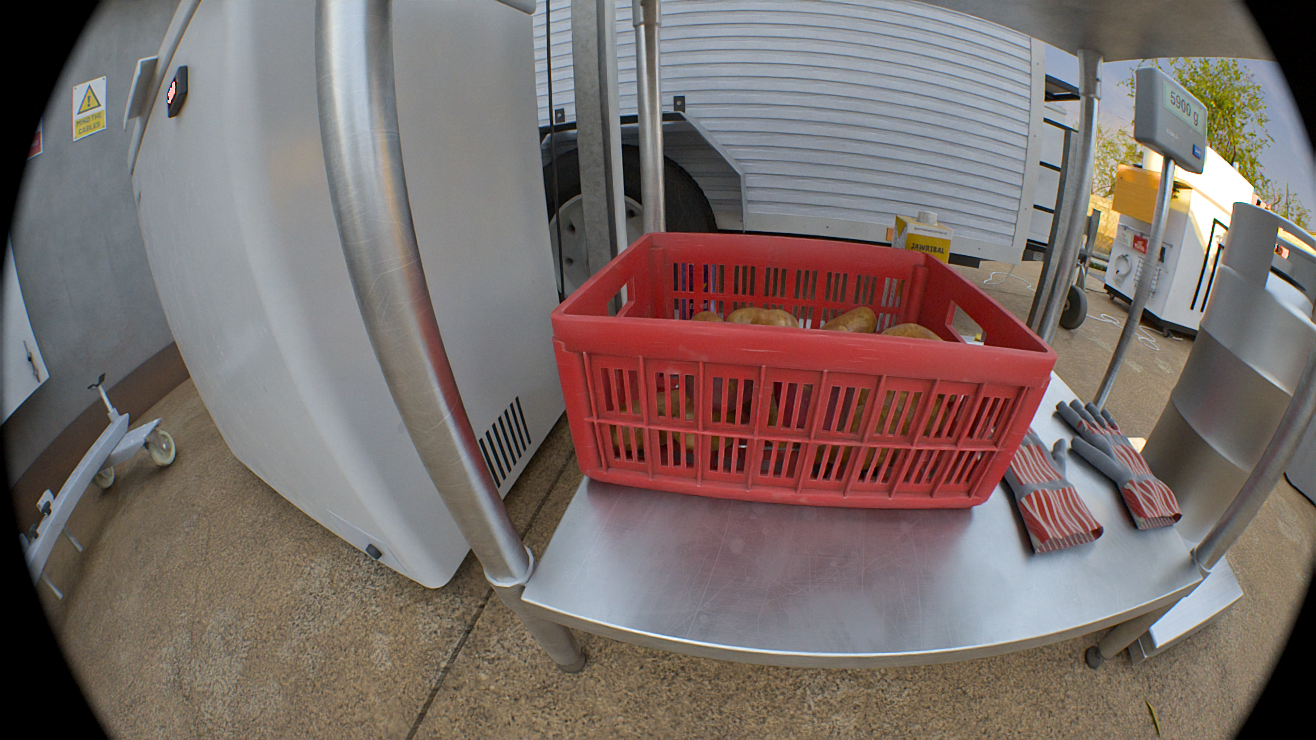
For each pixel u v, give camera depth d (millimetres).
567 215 939
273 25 128
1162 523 191
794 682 361
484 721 309
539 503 628
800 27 703
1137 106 270
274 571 412
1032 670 278
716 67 801
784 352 248
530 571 270
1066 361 958
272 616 340
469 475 208
